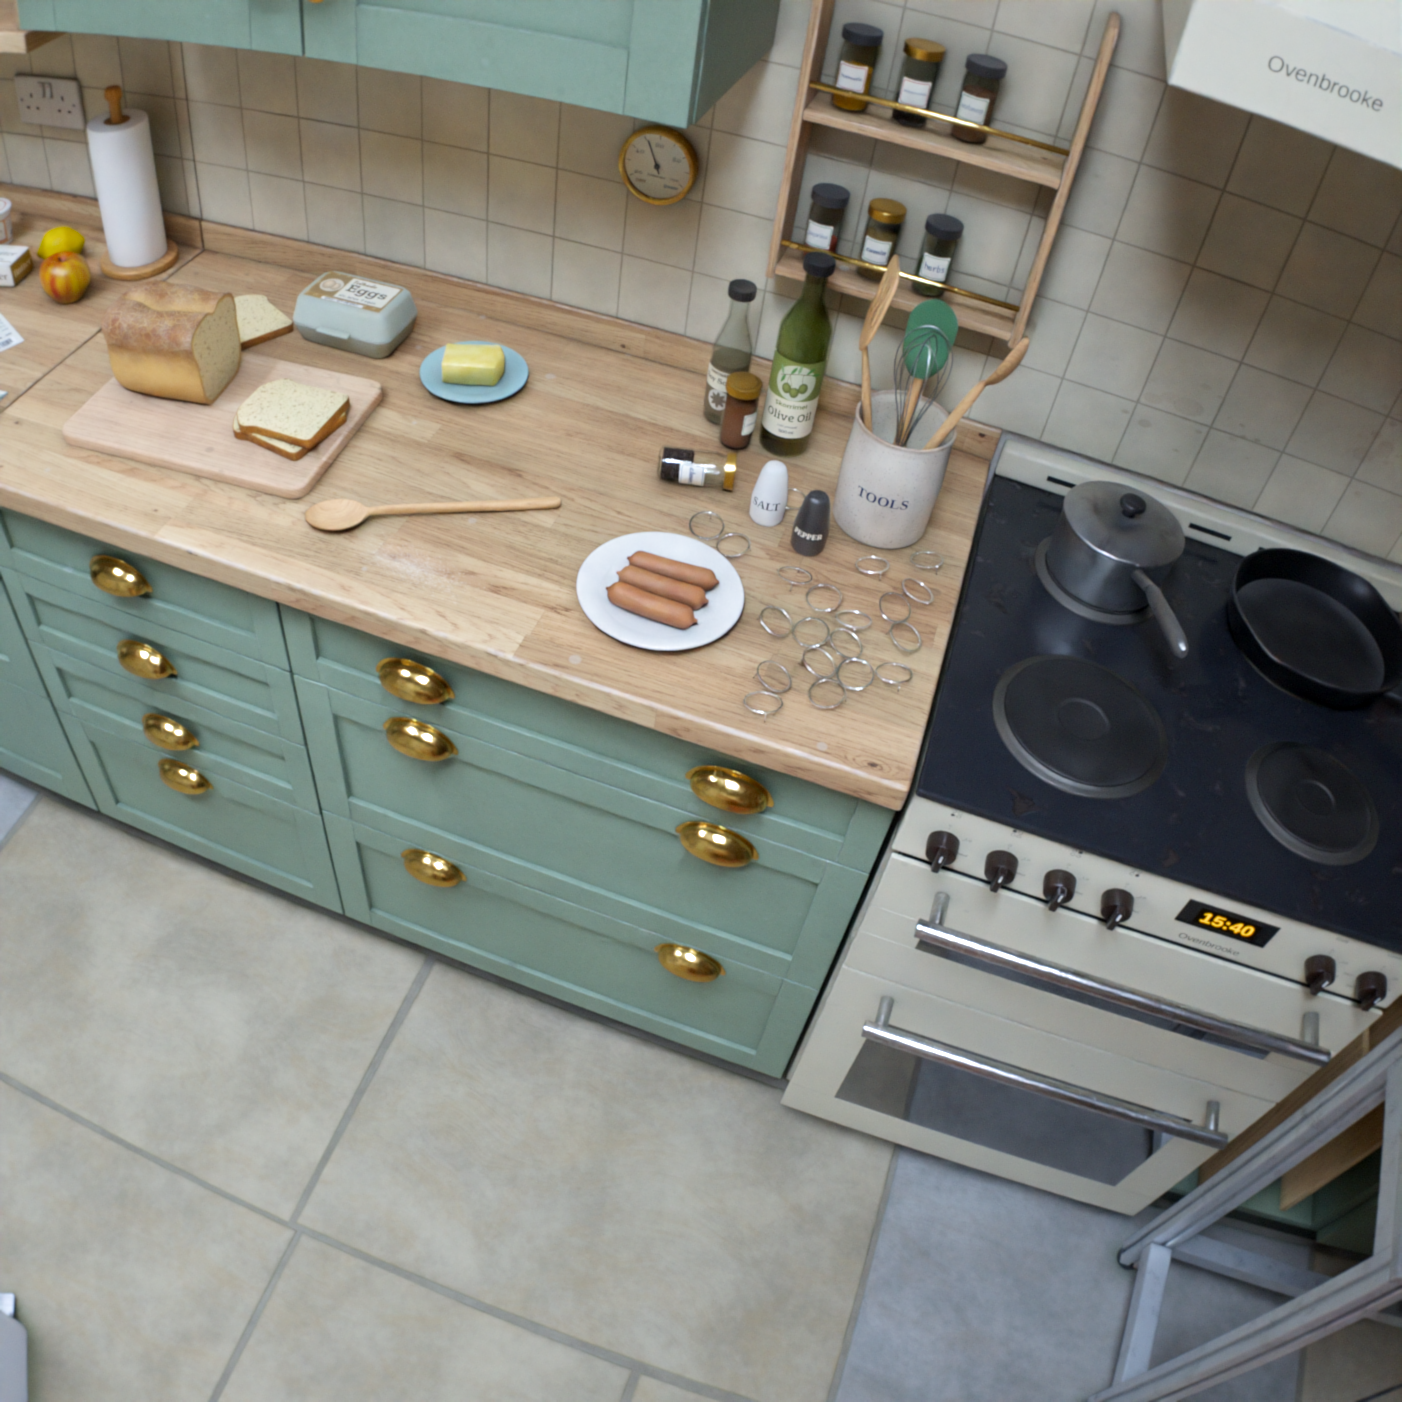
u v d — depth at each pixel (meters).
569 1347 1.582
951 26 1.188
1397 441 1.336
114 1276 1.547
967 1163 1.737
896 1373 1.599
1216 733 1.279
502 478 1.421
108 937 1.917
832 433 1.559
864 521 1.386
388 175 1.547
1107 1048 1.394
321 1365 1.515
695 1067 1.901
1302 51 0.710
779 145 1.354
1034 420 1.503
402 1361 1.537
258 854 1.848
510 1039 1.897
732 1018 1.703
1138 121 1.192
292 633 1.379
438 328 1.629
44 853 2.007
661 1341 1.602
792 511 1.440
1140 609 1.392
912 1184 1.802
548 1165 1.763
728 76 1.132
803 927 1.460
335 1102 1.786
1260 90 0.741
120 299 1.371
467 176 1.513
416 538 1.334
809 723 1.215
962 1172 1.823
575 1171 1.762
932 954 1.370
